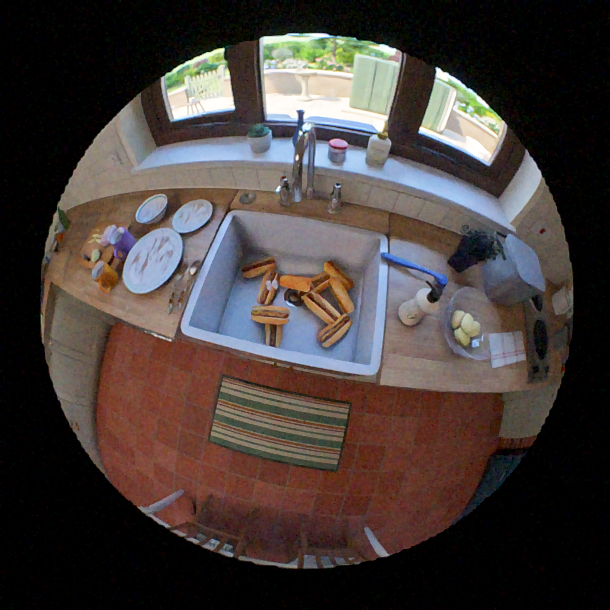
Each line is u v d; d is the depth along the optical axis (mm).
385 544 837
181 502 981
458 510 884
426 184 608
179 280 641
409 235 724
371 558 711
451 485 1054
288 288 898
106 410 1195
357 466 1184
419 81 347
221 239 711
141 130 560
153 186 793
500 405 1281
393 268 671
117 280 634
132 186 784
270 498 1081
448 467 1129
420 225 746
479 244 546
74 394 875
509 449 971
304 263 944
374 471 1166
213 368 1406
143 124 547
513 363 549
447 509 934
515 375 534
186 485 1060
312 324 847
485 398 1319
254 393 1352
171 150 686
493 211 596
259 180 737
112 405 1223
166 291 626
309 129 392
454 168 619
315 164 615
